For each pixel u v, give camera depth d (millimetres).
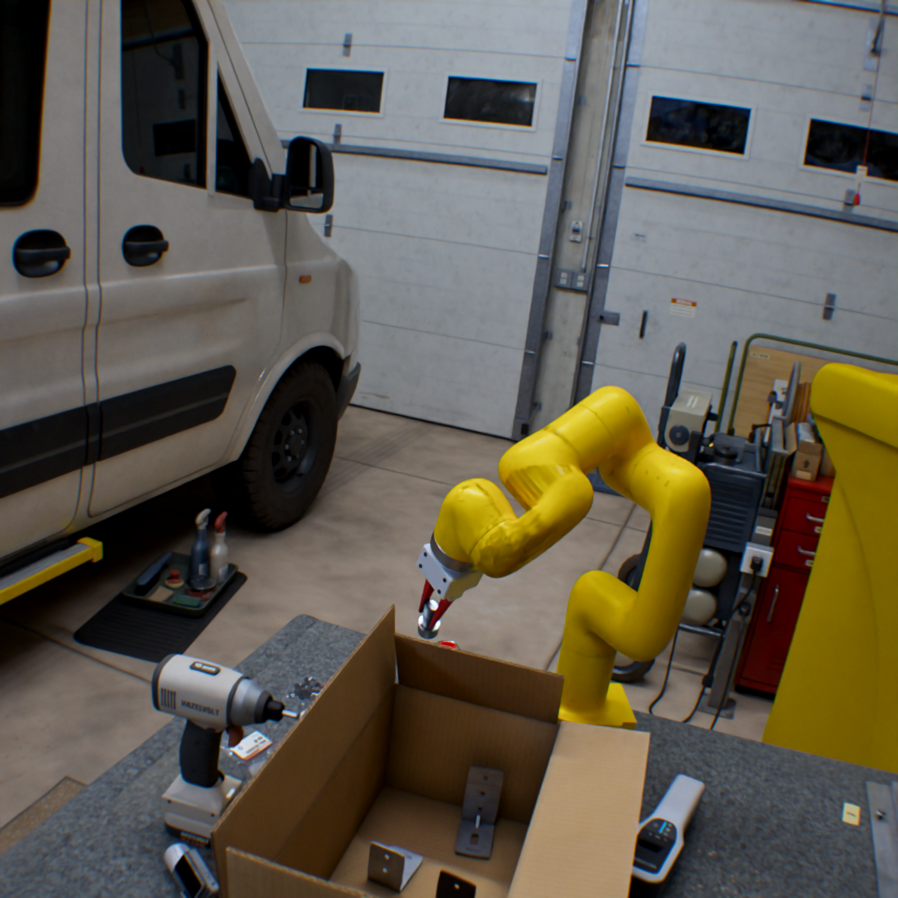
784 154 4627
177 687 918
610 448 1070
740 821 1123
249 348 3194
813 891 993
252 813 703
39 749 2199
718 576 2908
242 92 2850
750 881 1008
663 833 1010
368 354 5868
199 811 957
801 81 4488
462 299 5536
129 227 2438
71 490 2462
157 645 2798
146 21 5922
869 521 1876
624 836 816
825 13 4340
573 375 5474
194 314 2837
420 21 5175
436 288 5580
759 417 4876
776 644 2828
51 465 2324
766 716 2816
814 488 2660
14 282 2065
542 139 5102
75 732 2300
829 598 2018
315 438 3999
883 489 1837
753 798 1175
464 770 1085
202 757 954
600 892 742
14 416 2159
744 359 4871
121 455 2641
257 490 3535
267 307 3245
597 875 764
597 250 5109
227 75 2748
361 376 5928
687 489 1035
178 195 2624
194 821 963
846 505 1976
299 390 3684
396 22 5230
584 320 5239
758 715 2819
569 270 5305
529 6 4917
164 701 925
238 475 3498
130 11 2688
